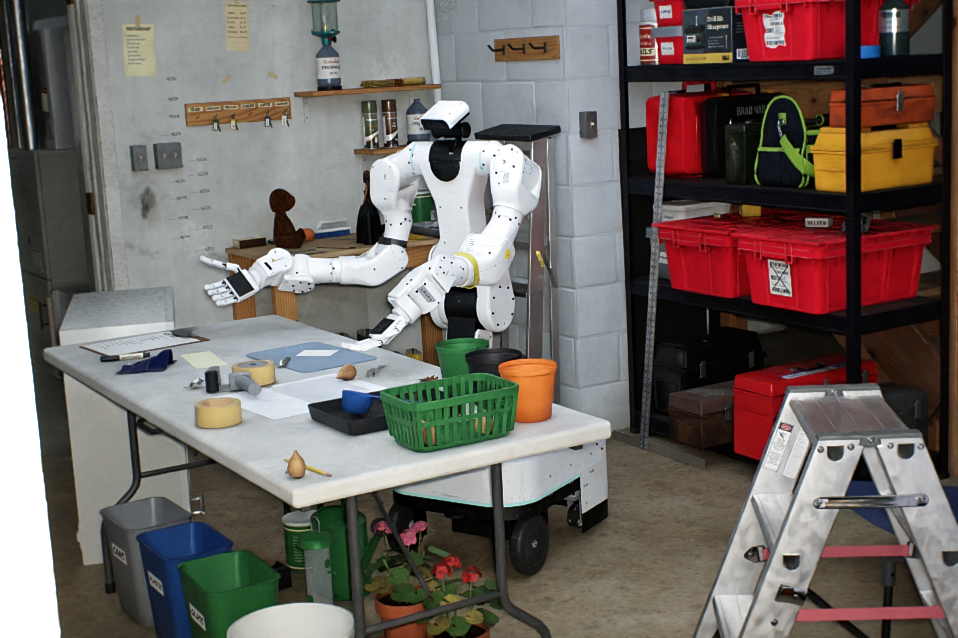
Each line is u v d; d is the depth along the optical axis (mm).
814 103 6276
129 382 3733
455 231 4216
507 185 3989
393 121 6138
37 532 526
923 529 2812
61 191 7181
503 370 3114
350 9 6086
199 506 5090
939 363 5056
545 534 4293
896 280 4872
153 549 3905
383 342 3616
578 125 5516
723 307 5186
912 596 3955
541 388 3105
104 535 4254
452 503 4250
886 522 3806
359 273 4357
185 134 5775
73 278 7270
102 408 4470
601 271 5664
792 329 7649
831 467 2800
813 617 2894
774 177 4922
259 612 3428
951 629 2848
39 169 7113
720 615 3158
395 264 4359
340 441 3051
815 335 7466
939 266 6400
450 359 3370
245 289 4222
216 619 3442
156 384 3693
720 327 5829
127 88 5627
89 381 3860
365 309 6310
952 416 4960
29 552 514
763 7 4738
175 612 3716
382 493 5133
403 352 6440
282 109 5965
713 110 5265
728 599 3246
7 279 509
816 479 2807
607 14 5520
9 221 507
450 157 4146
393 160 4263
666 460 5363
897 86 4663
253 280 4255
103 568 4504
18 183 7423
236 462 2970
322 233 6065
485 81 5972
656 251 5419
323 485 2758
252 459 2946
